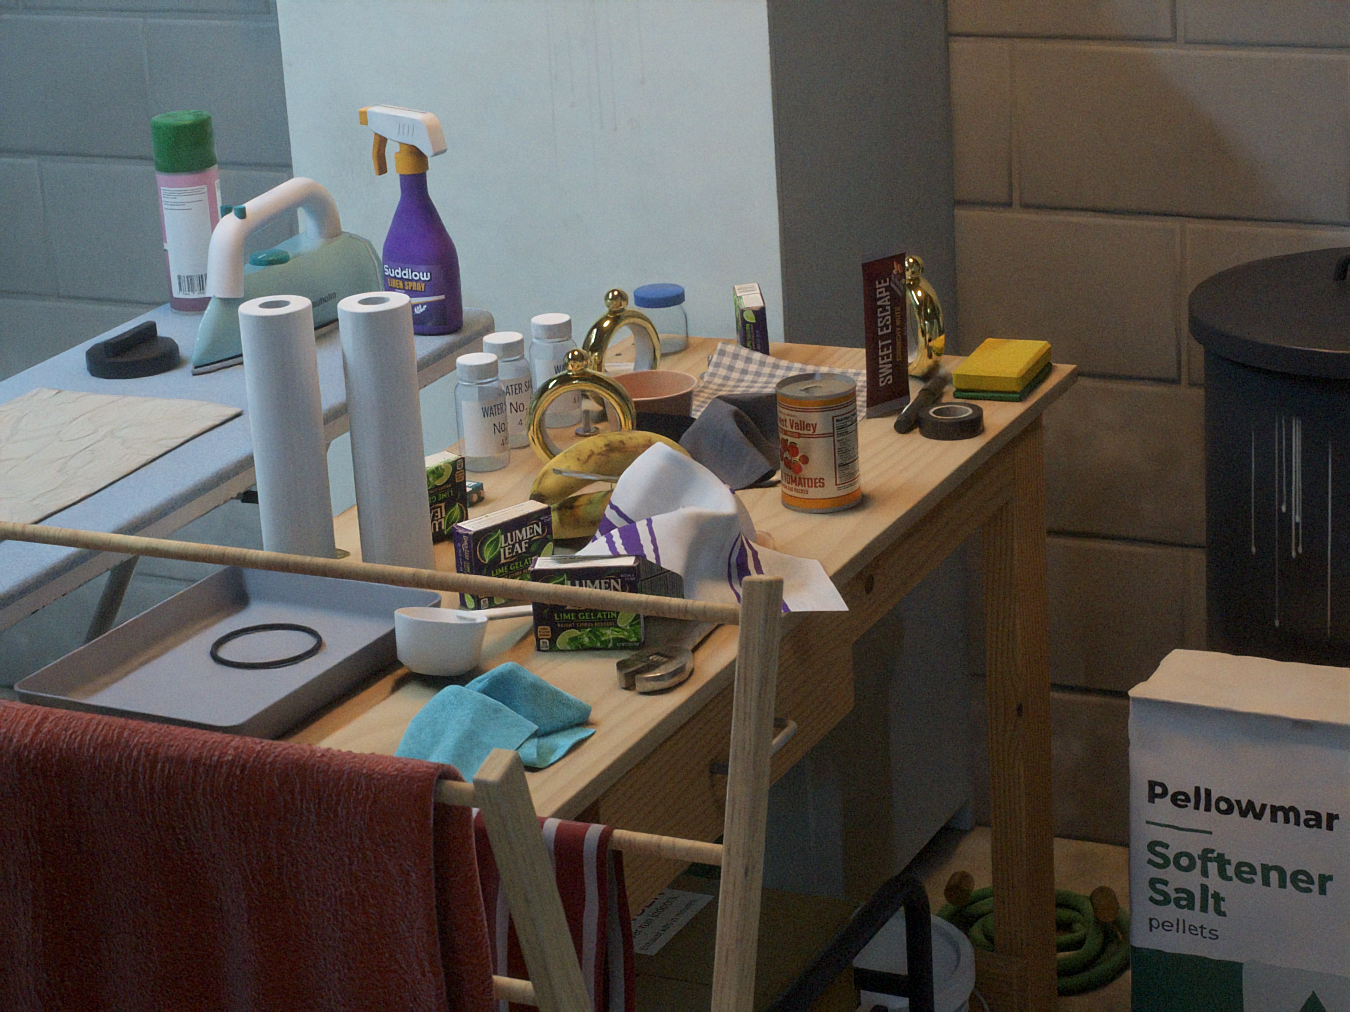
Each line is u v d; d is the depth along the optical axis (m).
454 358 3.249
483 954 1.925
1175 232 3.782
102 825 1.966
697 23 3.405
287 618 2.741
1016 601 3.293
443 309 3.244
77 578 2.711
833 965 2.886
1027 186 3.843
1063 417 3.919
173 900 1.956
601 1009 2.180
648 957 2.973
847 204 3.600
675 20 3.415
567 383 3.013
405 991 1.910
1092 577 3.970
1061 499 3.955
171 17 4.305
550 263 3.577
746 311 3.312
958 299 3.930
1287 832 3.277
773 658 2.101
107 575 4.661
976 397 3.207
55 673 2.587
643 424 3.075
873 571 2.934
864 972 3.135
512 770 1.837
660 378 3.154
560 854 2.154
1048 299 3.878
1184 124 3.734
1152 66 3.729
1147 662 3.974
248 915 1.931
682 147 3.460
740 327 3.328
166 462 2.918
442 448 3.719
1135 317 3.837
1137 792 3.348
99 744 1.954
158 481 2.867
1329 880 3.270
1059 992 3.709
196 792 1.922
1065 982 3.706
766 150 3.417
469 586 2.184
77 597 4.695
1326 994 3.313
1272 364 3.315
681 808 2.563
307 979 1.939
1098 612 3.982
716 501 2.761
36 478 2.881
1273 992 3.342
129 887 1.966
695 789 2.583
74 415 3.053
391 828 1.871
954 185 3.885
